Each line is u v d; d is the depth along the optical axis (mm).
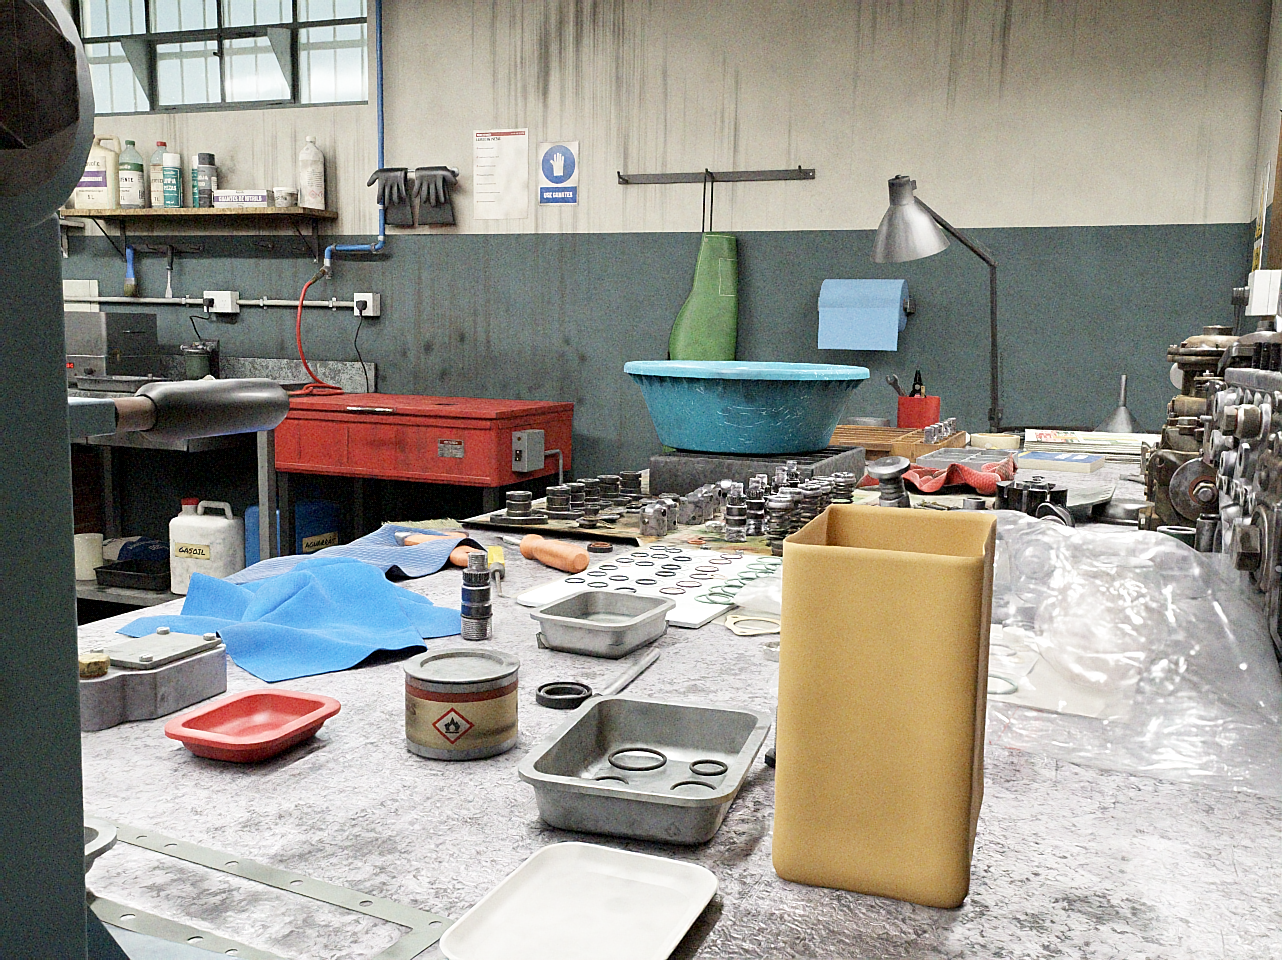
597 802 564
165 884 518
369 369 4380
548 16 3987
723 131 3812
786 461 1696
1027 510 1463
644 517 1386
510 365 4184
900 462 1097
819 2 3659
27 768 343
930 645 497
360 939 474
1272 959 477
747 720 666
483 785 632
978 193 3551
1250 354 1105
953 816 502
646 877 524
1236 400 1043
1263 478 854
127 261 4702
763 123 3762
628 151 3936
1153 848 575
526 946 467
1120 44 3372
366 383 4392
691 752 674
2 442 328
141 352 4503
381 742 694
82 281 4837
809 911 504
